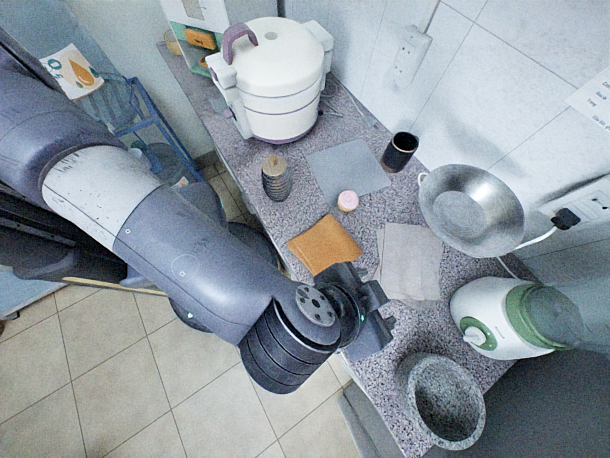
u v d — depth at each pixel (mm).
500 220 463
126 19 897
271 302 175
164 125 1317
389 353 542
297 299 176
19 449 1083
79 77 705
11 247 398
